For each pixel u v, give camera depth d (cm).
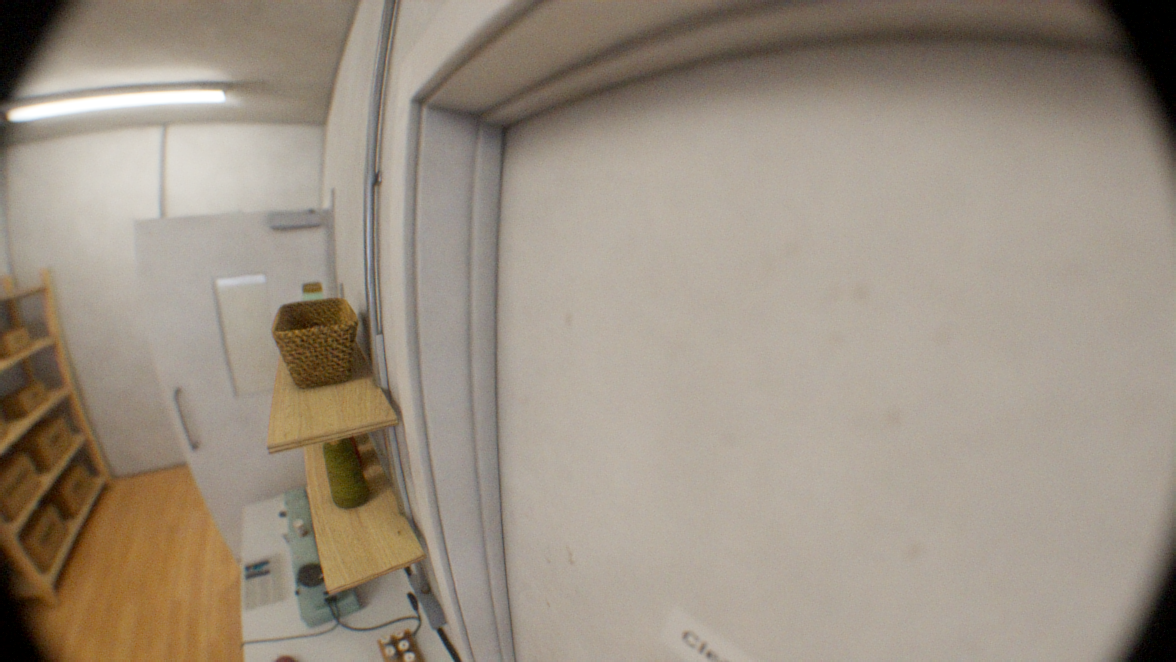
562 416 36.5
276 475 146.0
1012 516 9.6
